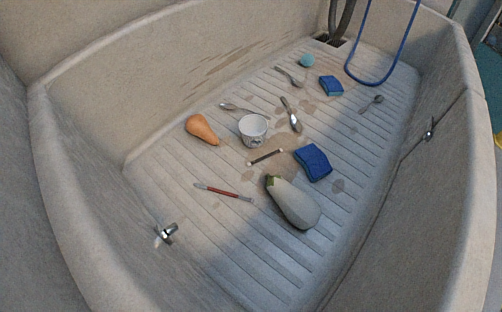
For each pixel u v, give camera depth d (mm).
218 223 473
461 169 198
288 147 599
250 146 585
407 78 858
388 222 348
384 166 571
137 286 122
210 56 606
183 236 451
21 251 76
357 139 622
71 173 170
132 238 198
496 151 1298
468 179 175
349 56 894
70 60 296
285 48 913
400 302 160
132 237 200
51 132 193
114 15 338
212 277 395
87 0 270
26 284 63
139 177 532
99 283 110
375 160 582
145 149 585
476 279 110
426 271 157
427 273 153
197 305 183
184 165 556
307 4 823
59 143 189
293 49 926
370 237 388
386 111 705
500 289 678
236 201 506
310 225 420
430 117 412
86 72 334
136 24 368
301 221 419
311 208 421
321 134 630
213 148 590
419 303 134
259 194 517
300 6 794
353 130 645
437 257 155
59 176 157
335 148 602
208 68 631
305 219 416
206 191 518
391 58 953
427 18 686
